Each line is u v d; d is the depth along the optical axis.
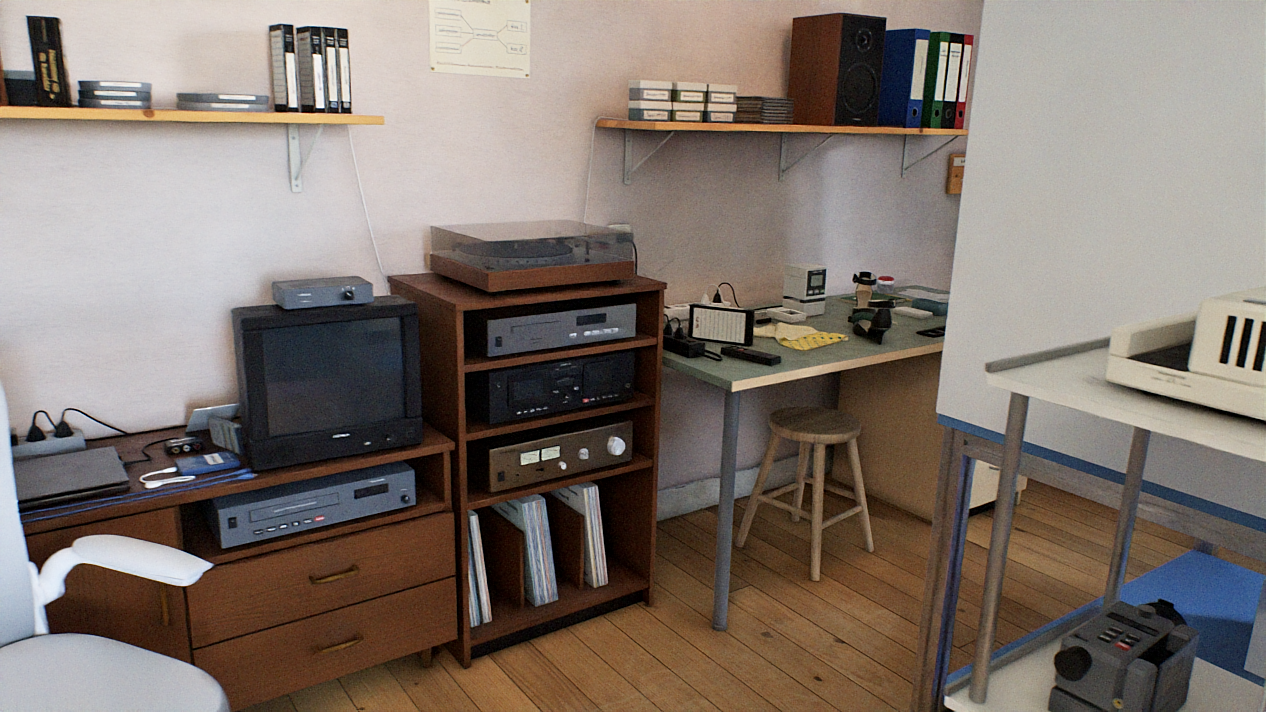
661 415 3.142
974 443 1.710
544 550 2.474
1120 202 1.409
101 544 1.496
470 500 2.257
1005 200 1.566
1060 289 1.506
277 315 1.885
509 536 2.483
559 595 2.563
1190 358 0.998
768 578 2.846
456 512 2.249
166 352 2.187
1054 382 1.104
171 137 2.091
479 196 2.566
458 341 2.118
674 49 2.835
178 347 2.200
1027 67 1.504
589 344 2.375
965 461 1.734
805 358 2.536
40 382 2.049
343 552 2.070
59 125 1.962
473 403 2.289
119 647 1.524
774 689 2.293
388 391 2.060
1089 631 1.214
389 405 2.071
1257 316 0.938
